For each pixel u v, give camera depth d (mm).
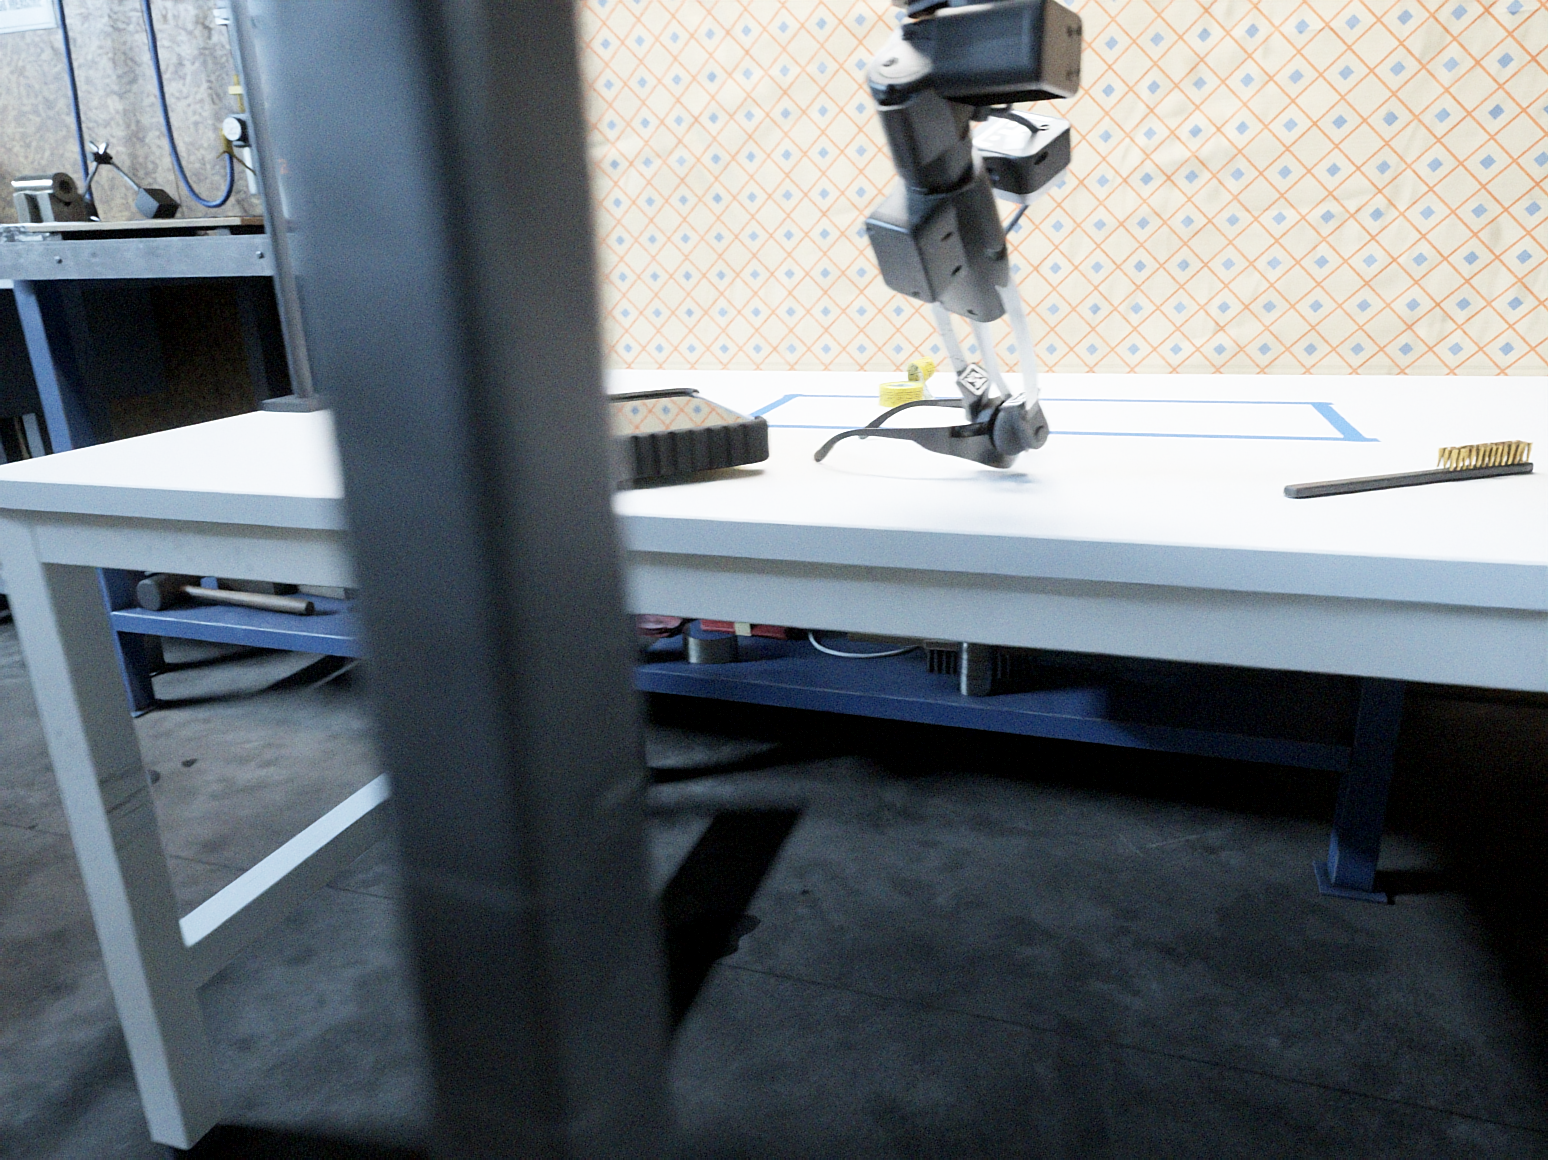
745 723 1982
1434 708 1960
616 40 1292
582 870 185
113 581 2039
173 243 1682
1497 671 552
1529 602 529
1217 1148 1045
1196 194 1149
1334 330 1147
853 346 1315
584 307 169
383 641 173
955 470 761
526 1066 190
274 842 1635
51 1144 1096
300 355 1135
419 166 143
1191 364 1201
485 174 145
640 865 204
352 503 167
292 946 1390
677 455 737
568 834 180
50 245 1763
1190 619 593
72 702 908
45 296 1877
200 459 889
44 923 1457
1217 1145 1048
